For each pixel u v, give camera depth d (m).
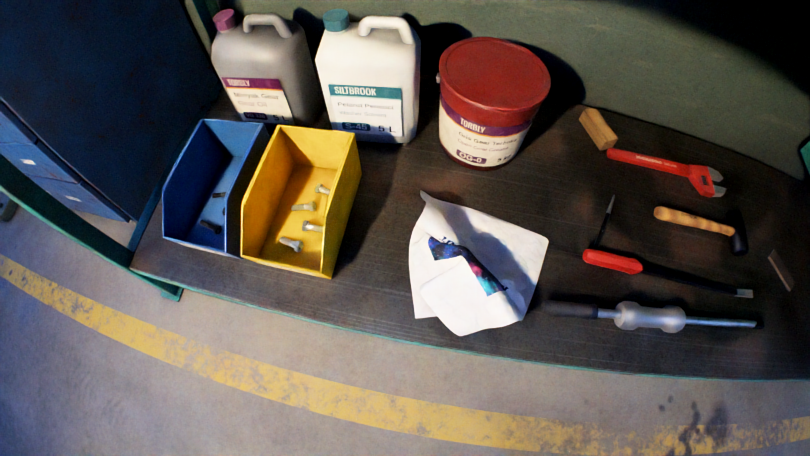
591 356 0.566
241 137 0.670
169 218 0.599
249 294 0.616
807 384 0.665
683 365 0.549
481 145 0.643
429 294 0.568
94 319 0.783
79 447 0.633
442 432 0.698
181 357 0.754
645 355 0.562
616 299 0.608
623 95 0.809
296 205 0.674
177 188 0.607
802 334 0.549
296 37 0.600
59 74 0.482
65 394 0.688
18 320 0.764
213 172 0.714
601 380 0.733
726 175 0.735
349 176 0.629
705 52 0.613
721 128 0.781
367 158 0.737
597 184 0.713
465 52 0.605
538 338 0.582
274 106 0.689
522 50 0.610
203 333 0.781
